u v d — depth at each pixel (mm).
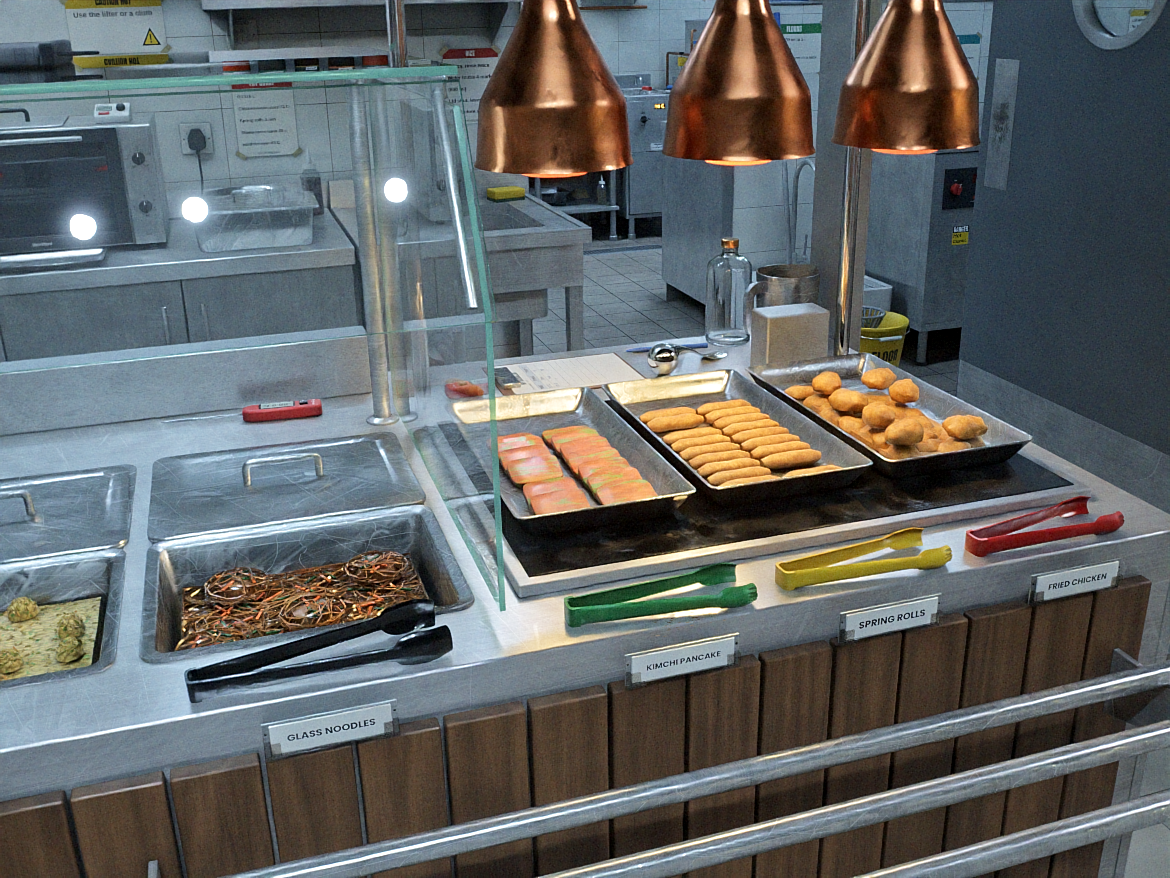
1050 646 1244
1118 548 1254
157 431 1639
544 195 7430
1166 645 1332
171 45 3178
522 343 3712
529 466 1394
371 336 1606
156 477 1460
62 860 963
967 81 1334
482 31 3425
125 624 1125
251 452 1536
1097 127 2804
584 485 1364
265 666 1041
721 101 1257
